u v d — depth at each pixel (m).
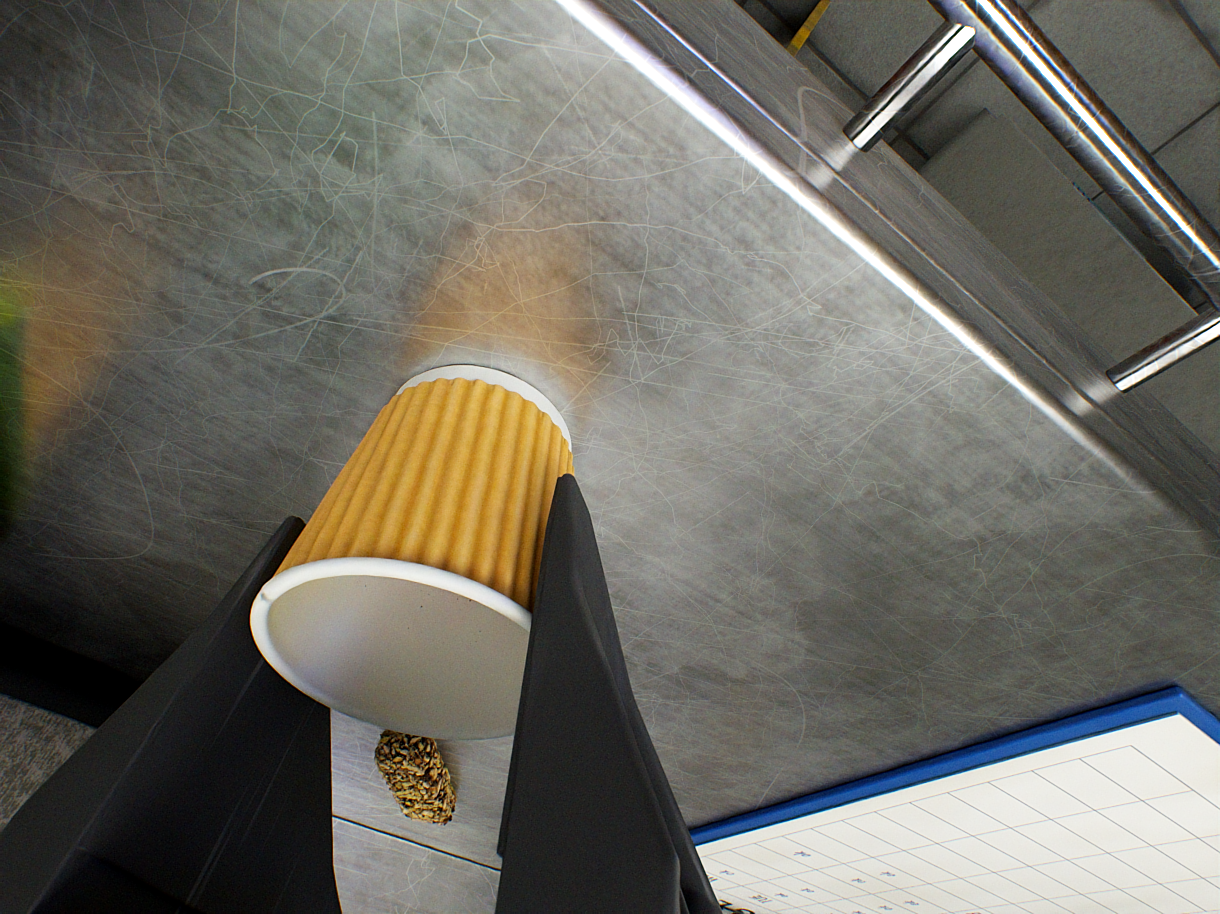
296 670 0.144
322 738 0.154
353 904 0.379
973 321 0.147
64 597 0.259
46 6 0.119
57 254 0.154
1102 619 0.203
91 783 0.113
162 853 0.116
